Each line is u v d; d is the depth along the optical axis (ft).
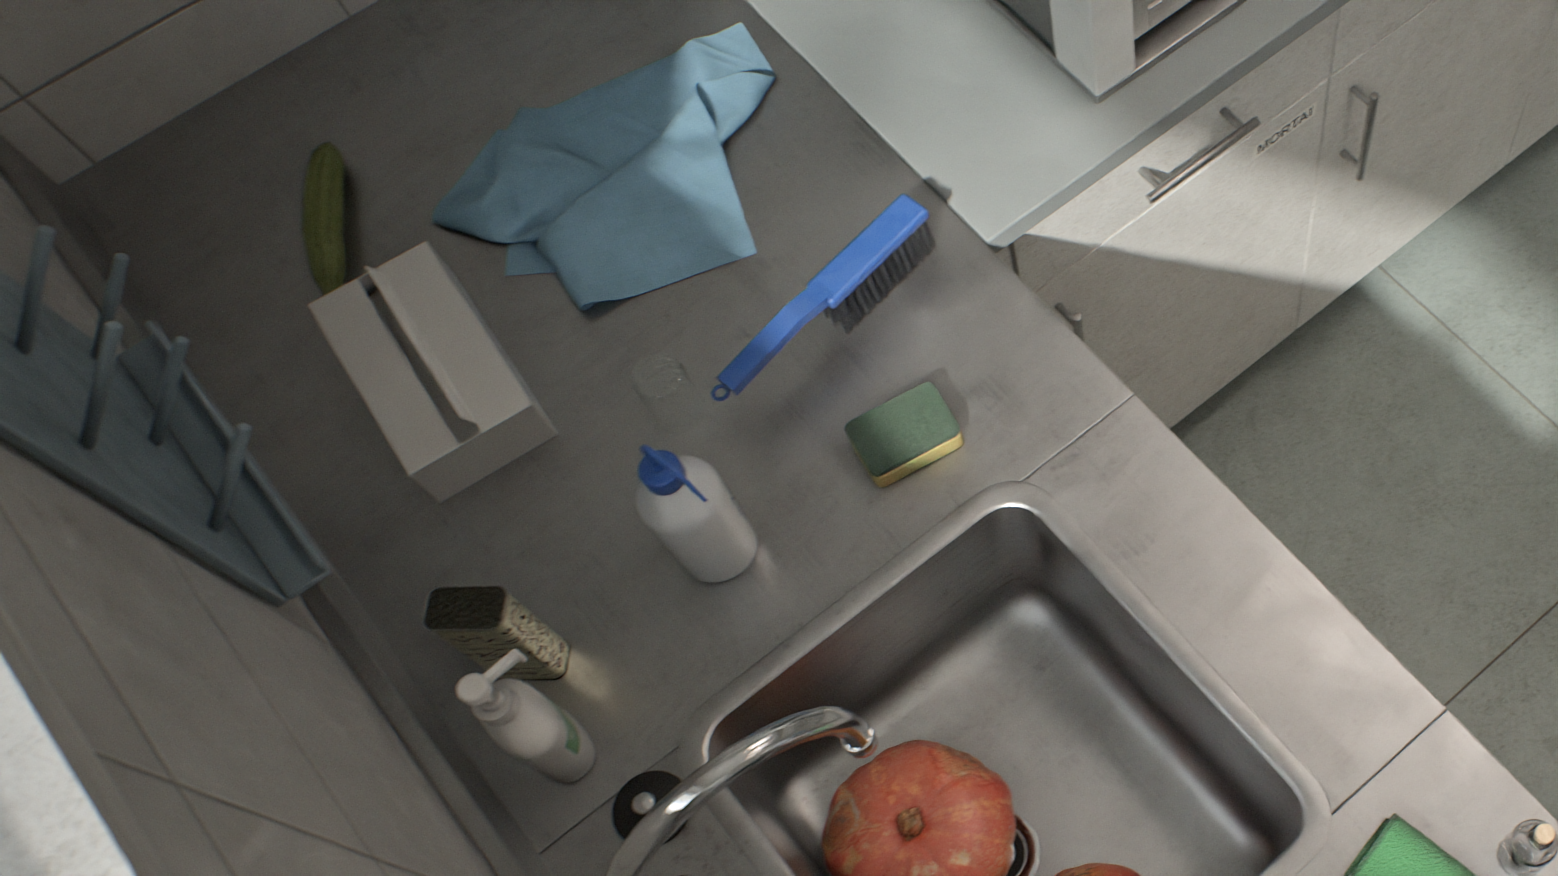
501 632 3.893
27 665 2.262
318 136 4.999
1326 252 7.276
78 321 4.129
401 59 5.129
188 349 4.674
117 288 3.705
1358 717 4.229
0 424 2.862
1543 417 7.954
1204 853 4.730
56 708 2.244
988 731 4.883
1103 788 4.811
